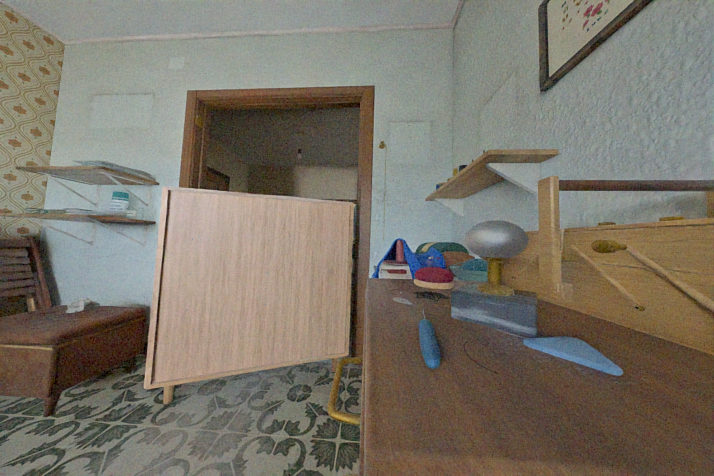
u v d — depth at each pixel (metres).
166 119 1.260
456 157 1.091
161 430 0.698
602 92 0.410
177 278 0.814
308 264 0.983
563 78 0.495
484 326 0.184
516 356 0.135
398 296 0.283
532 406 0.093
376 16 1.153
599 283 0.211
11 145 1.148
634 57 0.361
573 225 0.459
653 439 0.078
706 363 0.131
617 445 0.075
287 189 3.366
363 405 0.118
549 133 0.528
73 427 0.703
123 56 1.305
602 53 0.412
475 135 0.901
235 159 3.067
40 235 1.260
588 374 0.117
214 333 0.846
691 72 0.296
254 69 1.246
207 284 0.846
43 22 1.221
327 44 1.228
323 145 2.700
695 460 0.071
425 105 1.169
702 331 0.146
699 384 0.111
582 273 0.228
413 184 1.145
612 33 0.390
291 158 3.141
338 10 1.127
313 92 1.200
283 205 0.958
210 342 0.840
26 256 1.149
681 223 0.157
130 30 1.258
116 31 1.266
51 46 1.280
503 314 0.175
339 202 1.034
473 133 0.919
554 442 0.076
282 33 1.236
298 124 2.229
